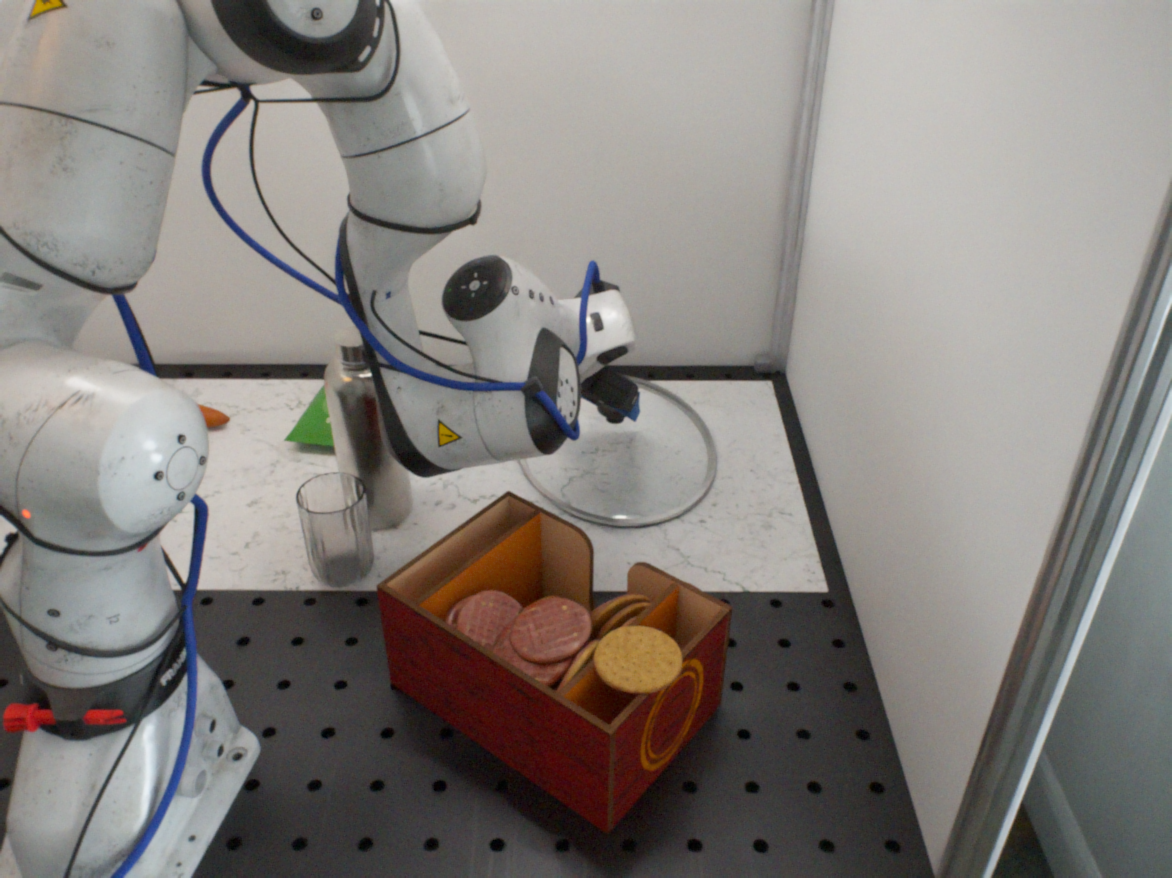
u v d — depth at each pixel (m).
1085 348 0.546
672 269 1.310
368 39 0.708
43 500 0.622
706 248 1.293
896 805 0.830
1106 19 0.525
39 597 0.692
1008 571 0.645
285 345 1.375
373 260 0.851
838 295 1.085
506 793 0.839
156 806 0.762
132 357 1.386
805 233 1.251
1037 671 0.579
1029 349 0.615
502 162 1.231
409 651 0.881
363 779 0.850
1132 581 1.523
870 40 0.965
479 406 0.903
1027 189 0.619
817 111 1.175
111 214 0.644
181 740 0.765
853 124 1.026
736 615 1.005
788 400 1.320
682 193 1.252
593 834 0.808
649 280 1.319
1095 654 1.632
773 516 1.128
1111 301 0.519
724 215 1.268
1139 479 0.497
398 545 1.087
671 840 0.804
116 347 1.377
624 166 1.233
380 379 0.925
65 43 0.622
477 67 1.168
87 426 0.608
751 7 1.130
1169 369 0.461
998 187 0.662
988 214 0.679
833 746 0.878
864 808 0.828
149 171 0.660
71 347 0.720
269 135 1.213
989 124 0.678
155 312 1.347
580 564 0.942
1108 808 1.595
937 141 0.778
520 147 1.220
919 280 0.820
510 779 0.850
